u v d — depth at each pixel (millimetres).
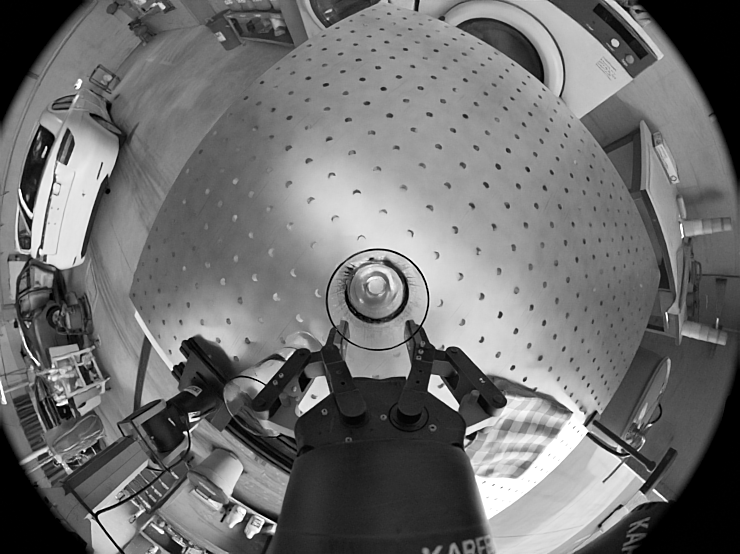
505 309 297
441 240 301
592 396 280
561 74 246
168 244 335
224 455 760
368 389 104
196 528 720
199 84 1231
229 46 1144
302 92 306
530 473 298
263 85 310
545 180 281
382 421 83
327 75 301
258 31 983
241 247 322
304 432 77
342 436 75
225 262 325
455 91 294
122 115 1358
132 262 1333
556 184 279
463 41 274
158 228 337
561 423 253
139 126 1310
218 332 331
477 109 285
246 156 317
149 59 1320
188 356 309
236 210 321
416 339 147
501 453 269
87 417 1417
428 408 88
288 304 319
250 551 815
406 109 295
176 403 220
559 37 154
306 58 302
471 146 291
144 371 1378
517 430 274
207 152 323
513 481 302
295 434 78
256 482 1329
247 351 328
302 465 51
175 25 1169
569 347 287
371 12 284
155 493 646
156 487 709
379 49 291
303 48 301
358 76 298
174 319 340
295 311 319
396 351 323
